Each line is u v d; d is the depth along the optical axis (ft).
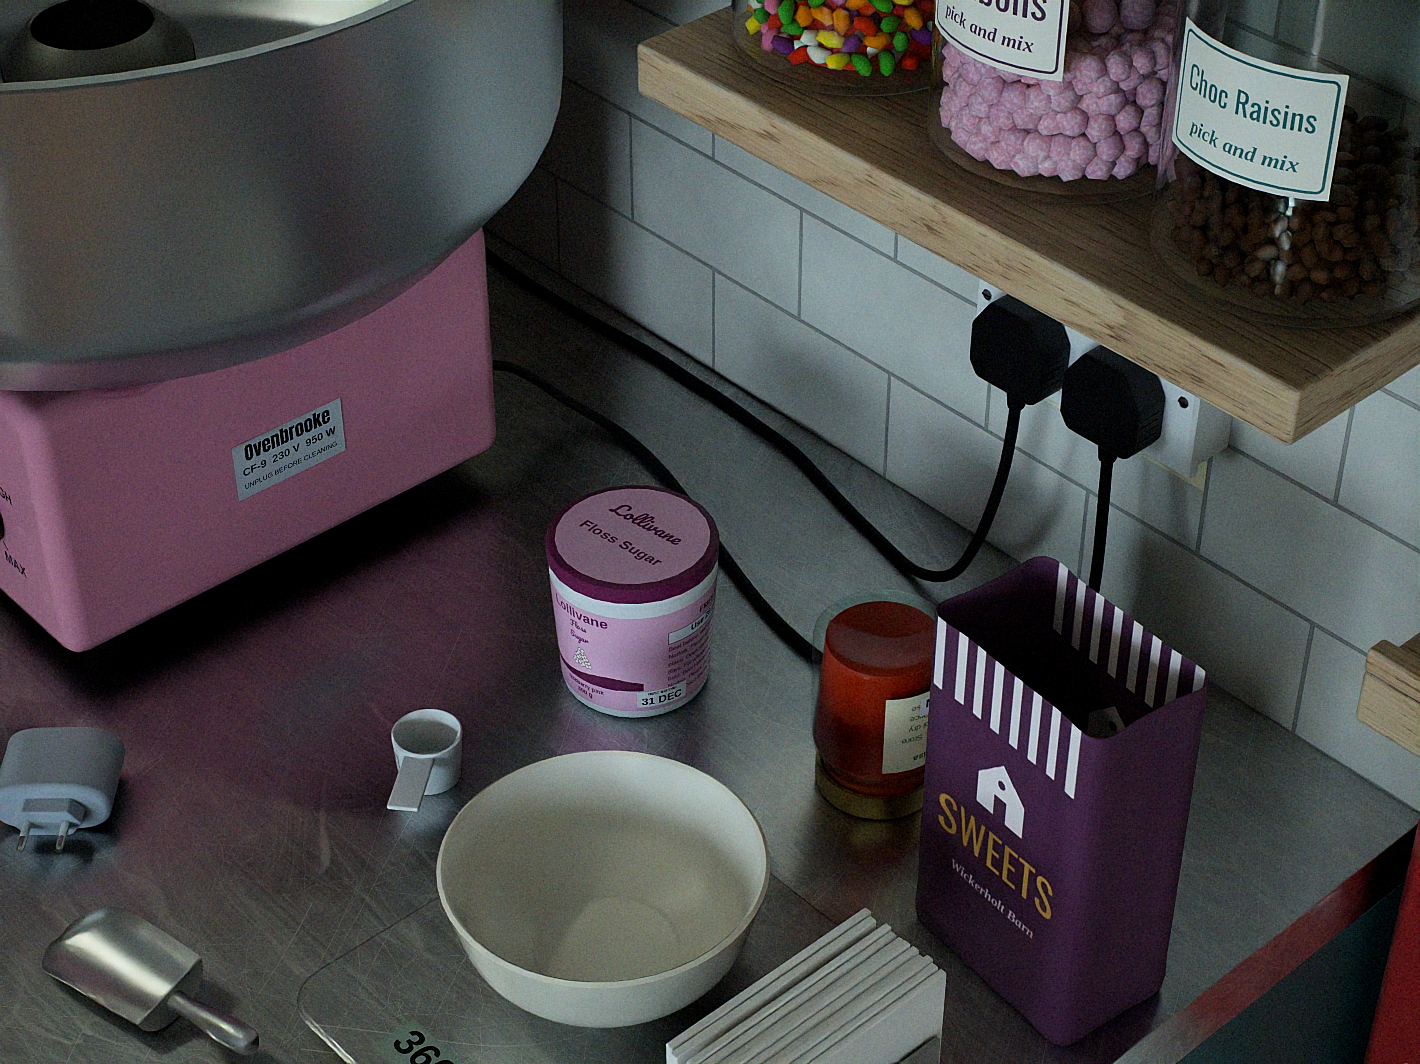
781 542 4.883
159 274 3.904
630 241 5.357
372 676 4.585
